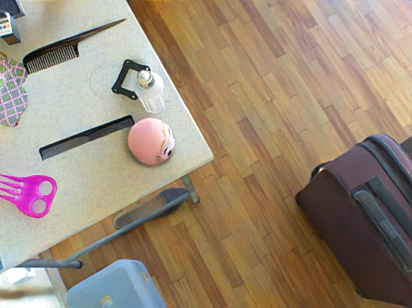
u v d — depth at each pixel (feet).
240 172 5.082
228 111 5.265
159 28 5.566
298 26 5.497
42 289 4.361
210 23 5.555
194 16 5.587
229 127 5.217
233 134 5.194
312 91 5.285
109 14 2.973
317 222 4.539
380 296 3.938
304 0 5.581
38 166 2.737
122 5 2.986
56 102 2.835
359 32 5.446
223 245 4.892
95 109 2.813
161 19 5.595
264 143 5.153
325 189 3.660
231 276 4.809
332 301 4.707
